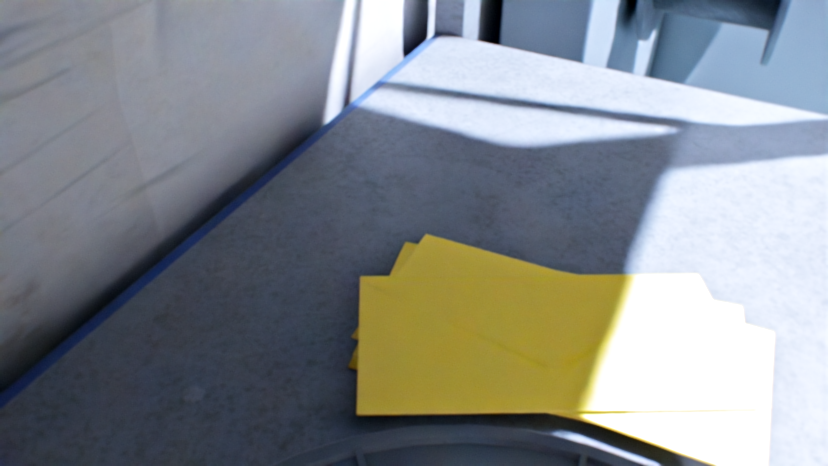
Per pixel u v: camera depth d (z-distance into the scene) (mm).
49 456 369
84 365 417
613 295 459
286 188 562
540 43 973
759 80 1632
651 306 452
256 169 608
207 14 500
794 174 595
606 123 655
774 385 417
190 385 407
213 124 540
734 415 389
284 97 615
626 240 520
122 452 372
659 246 516
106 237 473
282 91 610
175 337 436
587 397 392
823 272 497
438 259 487
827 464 376
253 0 541
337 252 502
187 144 519
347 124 642
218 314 452
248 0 536
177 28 478
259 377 413
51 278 441
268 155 618
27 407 393
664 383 402
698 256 508
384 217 535
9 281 414
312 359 425
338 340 437
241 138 576
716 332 436
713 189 575
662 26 1662
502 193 563
